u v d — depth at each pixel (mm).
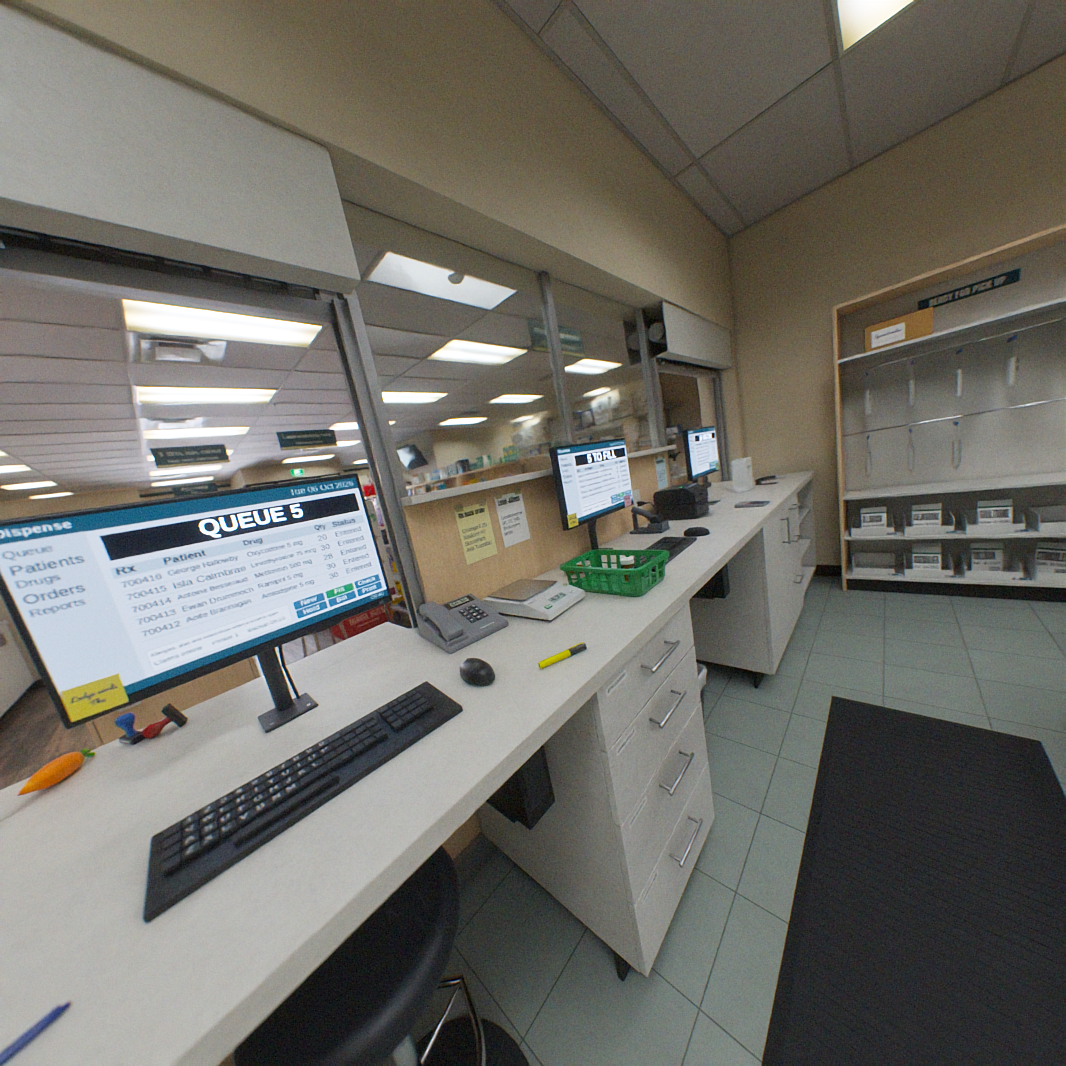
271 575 726
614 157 1727
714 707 1837
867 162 2353
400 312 3081
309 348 3388
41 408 3534
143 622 601
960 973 836
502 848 1228
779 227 2714
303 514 767
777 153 2134
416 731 629
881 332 2325
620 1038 849
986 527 2222
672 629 982
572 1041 859
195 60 678
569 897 1010
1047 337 2071
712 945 975
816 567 3111
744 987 889
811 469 2962
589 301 1944
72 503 4481
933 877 1013
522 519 1409
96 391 3409
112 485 7969
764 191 2454
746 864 1142
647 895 869
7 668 3777
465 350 4216
